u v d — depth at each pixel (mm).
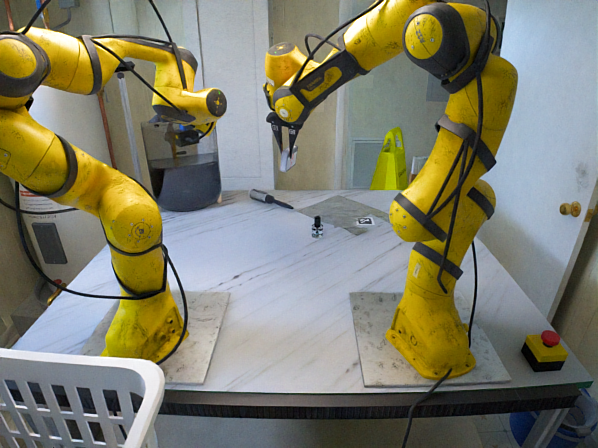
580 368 760
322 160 2191
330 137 2126
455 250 741
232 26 1690
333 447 1226
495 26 591
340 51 688
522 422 1380
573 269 1541
